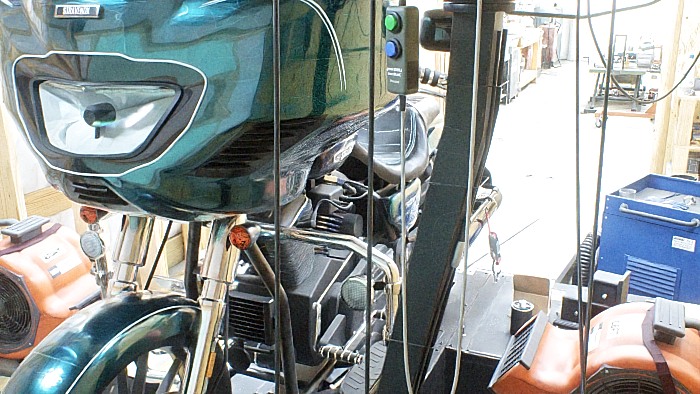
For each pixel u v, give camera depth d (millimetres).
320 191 1854
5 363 2469
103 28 1140
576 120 1061
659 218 3235
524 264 3274
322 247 2002
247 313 1707
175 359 1526
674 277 3309
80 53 1167
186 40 1119
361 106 1253
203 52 1119
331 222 2139
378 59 1253
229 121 1140
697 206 3521
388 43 987
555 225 4715
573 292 2586
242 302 1704
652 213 3316
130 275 1493
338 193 1875
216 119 1140
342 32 1161
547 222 4845
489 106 1060
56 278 2406
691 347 1722
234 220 1407
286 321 1661
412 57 988
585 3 14135
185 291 1762
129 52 1145
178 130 1153
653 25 13722
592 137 7621
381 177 2160
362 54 1212
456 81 1043
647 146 7185
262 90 1135
